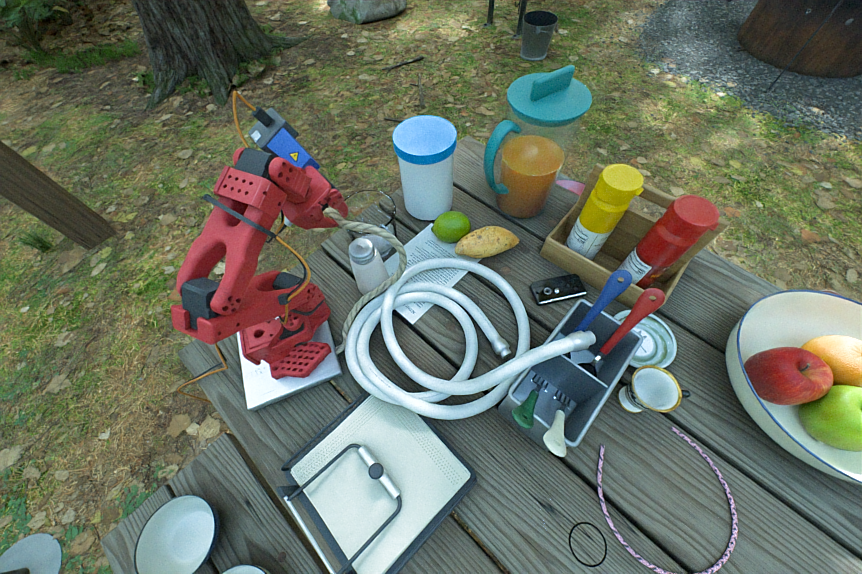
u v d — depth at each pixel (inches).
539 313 21.28
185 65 88.37
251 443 18.07
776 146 70.81
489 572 15.07
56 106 87.45
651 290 14.86
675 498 16.20
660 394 17.17
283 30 104.08
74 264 61.58
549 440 12.09
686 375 19.06
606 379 16.24
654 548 15.29
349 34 101.39
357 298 22.27
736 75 83.73
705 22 97.63
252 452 17.85
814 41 78.24
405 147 20.20
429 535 14.92
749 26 88.45
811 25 77.05
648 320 20.13
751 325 19.44
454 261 22.53
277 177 12.19
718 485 16.40
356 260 18.88
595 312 16.47
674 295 21.58
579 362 19.48
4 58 100.83
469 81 86.68
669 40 93.37
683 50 90.58
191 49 85.09
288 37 99.00
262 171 12.02
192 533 26.24
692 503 16.07
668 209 16.50
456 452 17.37
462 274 22.88
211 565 25.45
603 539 15.57
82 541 40.62
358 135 77.41
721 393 18.51
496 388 18.42
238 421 18.66
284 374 18.73
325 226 17.81
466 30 100.20
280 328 17.51
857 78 81.46
